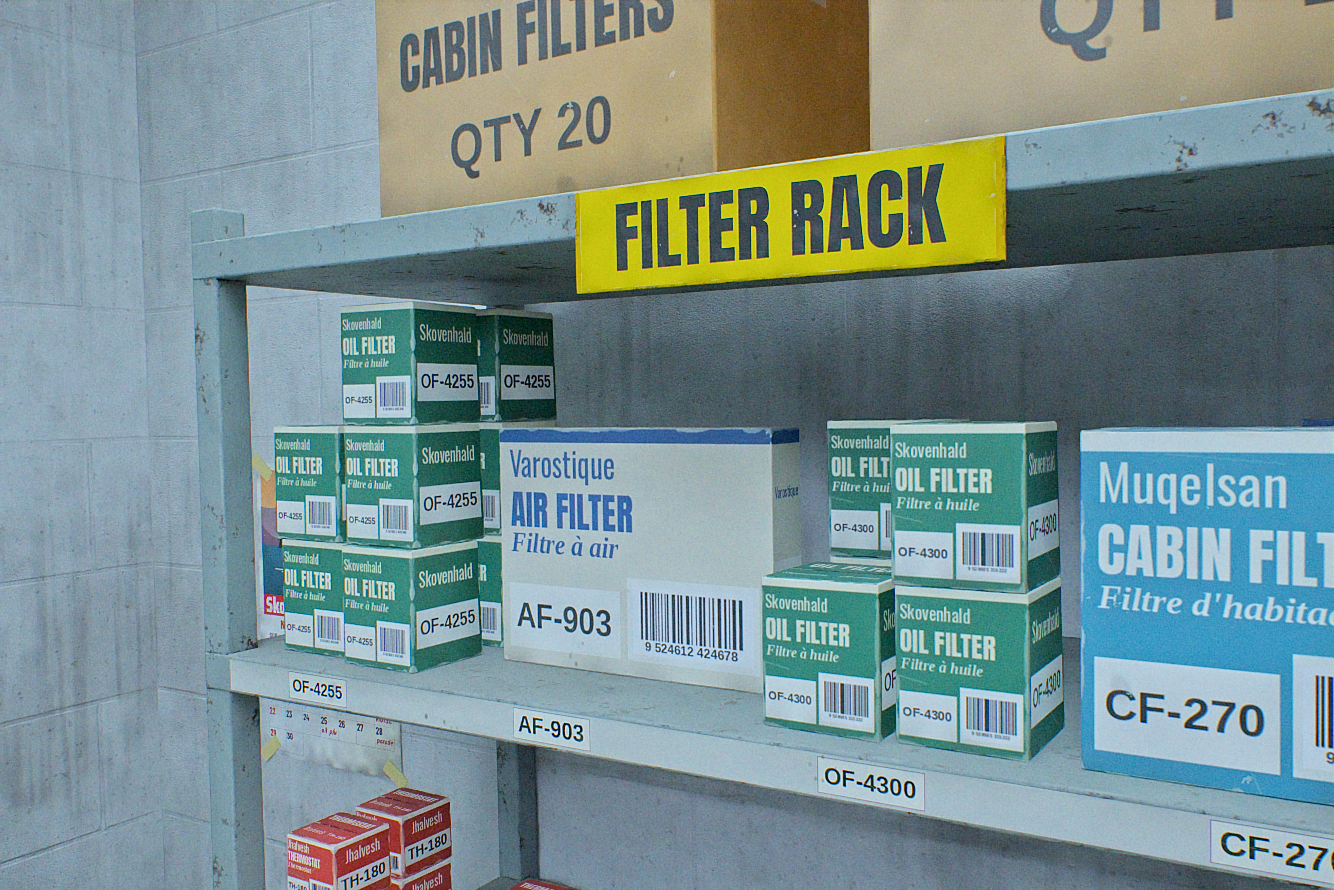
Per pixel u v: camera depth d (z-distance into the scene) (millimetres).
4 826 1686
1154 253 1010
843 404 1234
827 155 988
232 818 1095
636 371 1372
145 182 1852
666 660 951
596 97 909
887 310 1204
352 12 1594
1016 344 1135
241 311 1098
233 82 1730
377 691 982
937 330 1177
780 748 782
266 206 1703
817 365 1248
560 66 928
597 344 1400
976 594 741
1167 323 1062
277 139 1684
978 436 732
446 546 1028
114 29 1822
